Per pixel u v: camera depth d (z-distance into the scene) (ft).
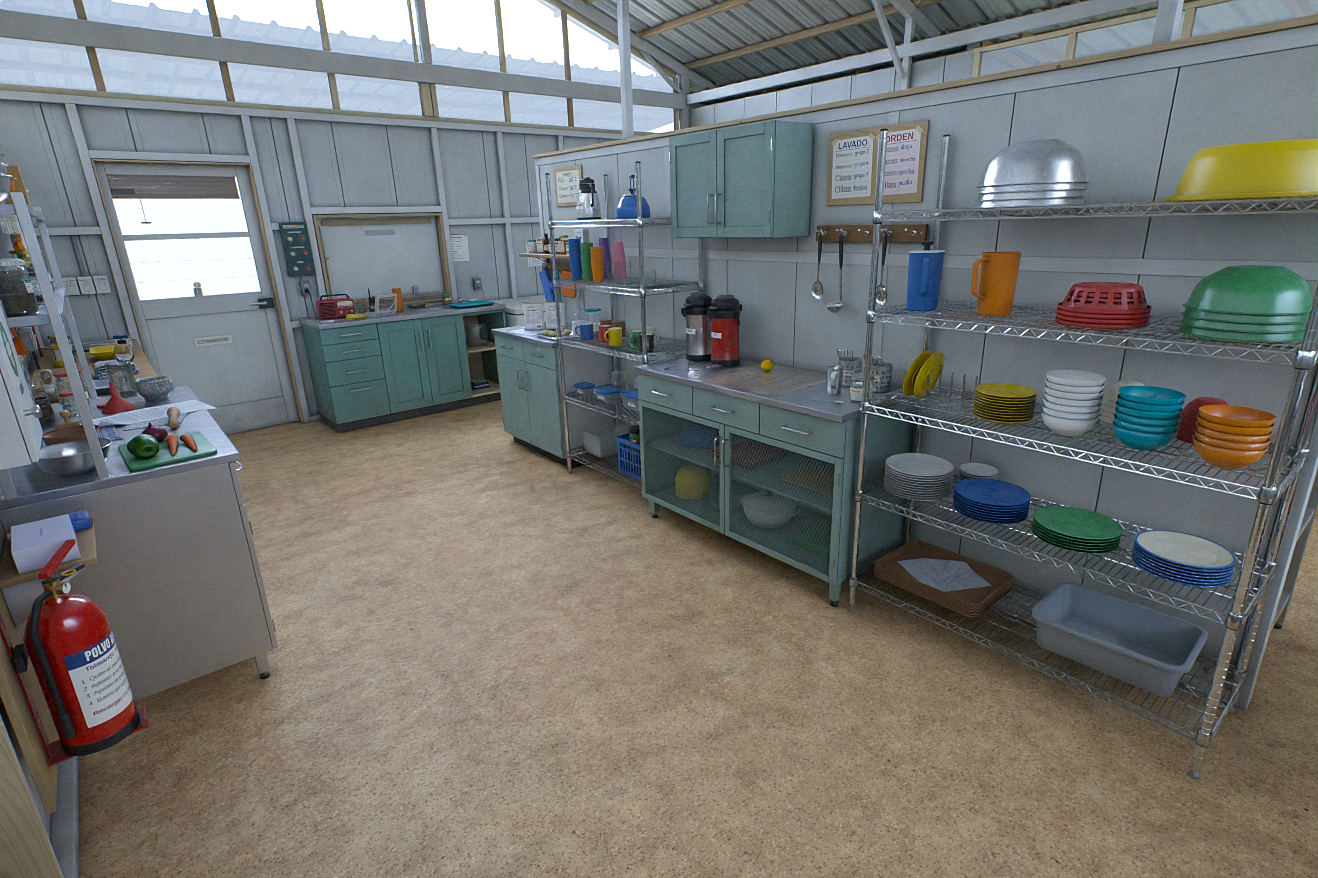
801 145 9.765
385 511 13.091
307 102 23.885
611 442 15.130
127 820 6.414
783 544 10.290
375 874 5.792
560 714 7.576
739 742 7.098
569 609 9.607
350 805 6.484
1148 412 6.325
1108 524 7.276
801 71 21.208
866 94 19.898
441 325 19.134
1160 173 6.909
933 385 8.514
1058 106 7.465
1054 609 7.990
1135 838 5.925
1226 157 5.550
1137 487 7.679
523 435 16.039
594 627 9.165
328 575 10.755
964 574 8.871
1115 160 7.174
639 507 12.921
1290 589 8.541
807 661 8.344
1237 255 6.592
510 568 10.793
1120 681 7.855
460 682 8.155
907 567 9.083
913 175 8.851
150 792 6.721
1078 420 6.813
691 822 6.184
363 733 7.391
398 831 6.190
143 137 15.766
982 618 8.247
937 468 8.571
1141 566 6.715
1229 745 6.905
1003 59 18.194
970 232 8.483
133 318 16.225
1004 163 6.849
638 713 7.554
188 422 8.774
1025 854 5.800
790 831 6.067
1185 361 7.086
